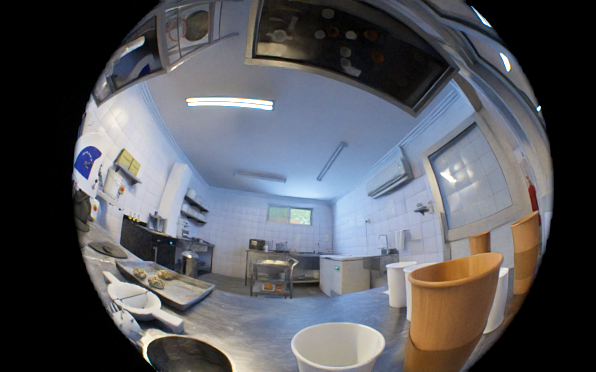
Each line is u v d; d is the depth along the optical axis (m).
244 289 2.190
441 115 1.188
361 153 2.251
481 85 0.194
